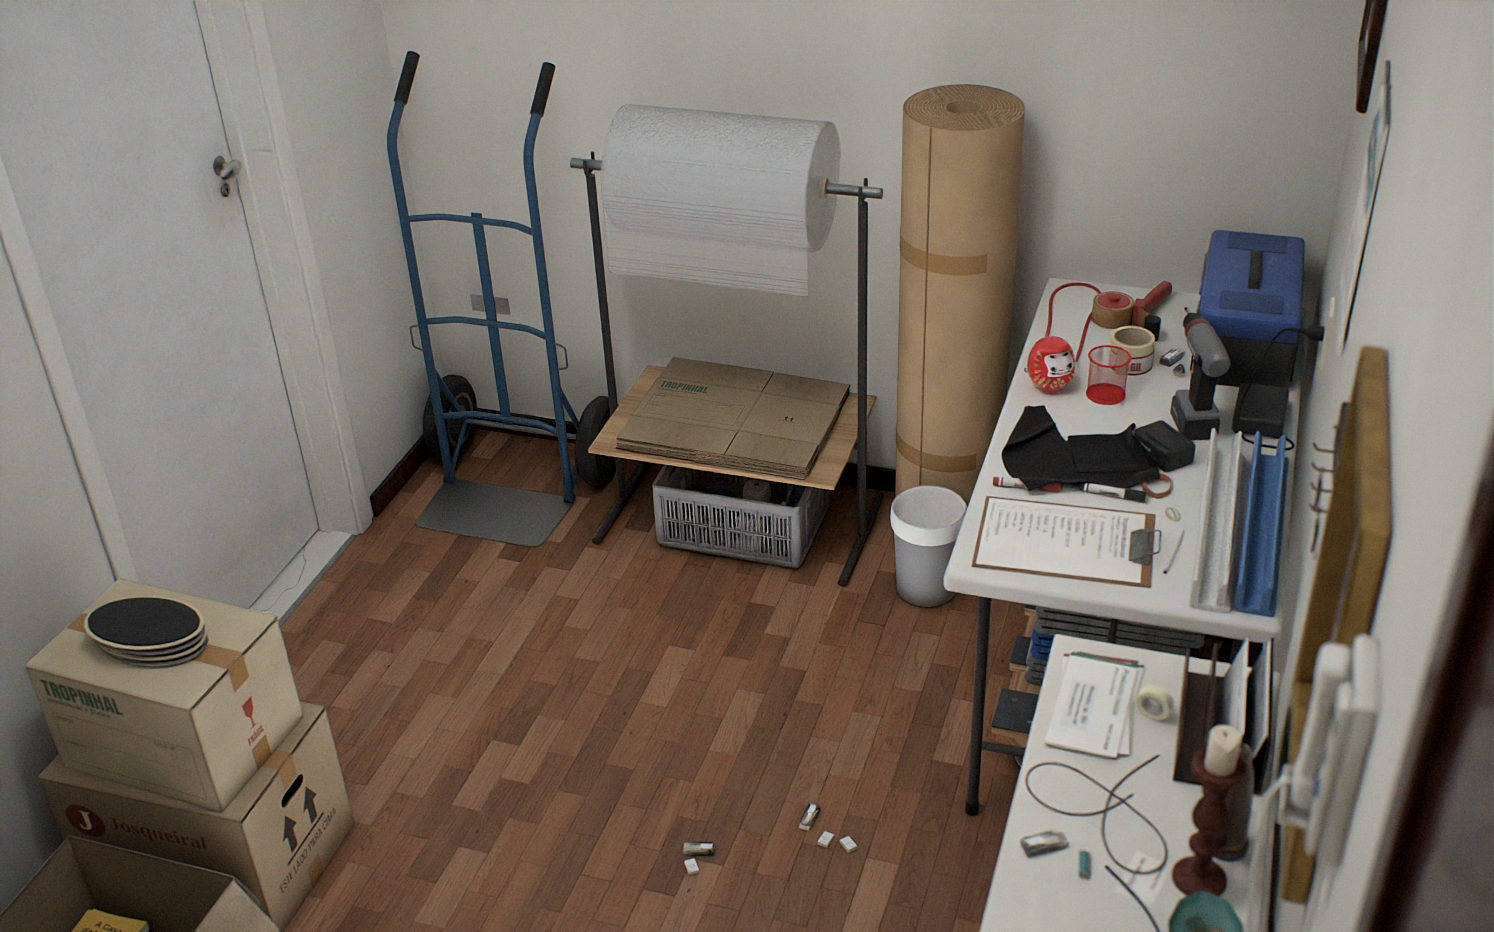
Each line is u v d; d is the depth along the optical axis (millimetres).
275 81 3708
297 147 3855
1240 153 3641
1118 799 2430
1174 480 3195
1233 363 3428
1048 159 3792
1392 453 1713
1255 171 3654
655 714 3780
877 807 3512
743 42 3866
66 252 3314
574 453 4689
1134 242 3842
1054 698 2615
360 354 4279
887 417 4347
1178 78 3590
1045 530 3072
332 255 4075
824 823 3481
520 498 4507
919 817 3483
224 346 3885
